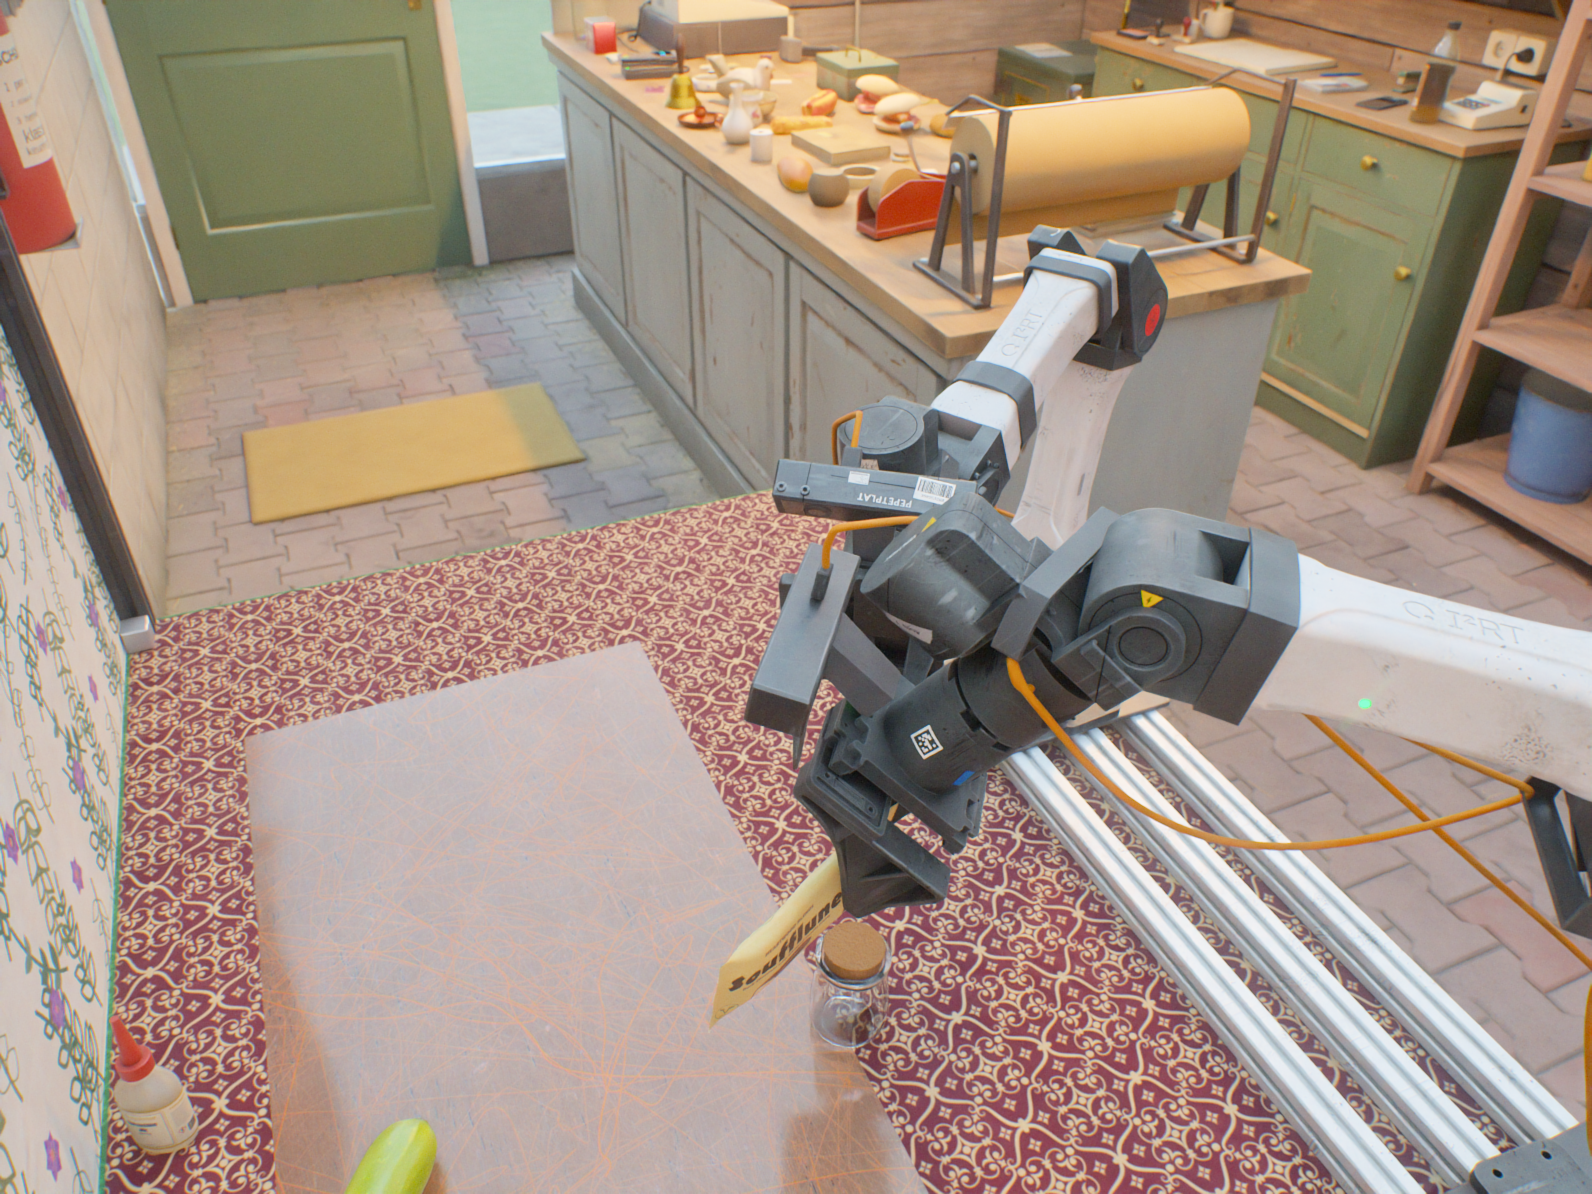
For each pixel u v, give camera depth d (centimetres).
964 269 196.6
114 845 105.2
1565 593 288.9
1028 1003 92.6
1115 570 52.5
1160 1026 90.9
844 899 67.3
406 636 130.9
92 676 111.7
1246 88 342.8
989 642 58.6
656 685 123.9
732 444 305.2
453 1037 89.9
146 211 418.1
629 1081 87.0
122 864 104.0
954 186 194.9
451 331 419.2
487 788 111.6
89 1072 84.3
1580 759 49.3
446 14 420.3
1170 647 51.2
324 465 338.1
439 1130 83.9
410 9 416.0
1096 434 104.8
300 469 336.2
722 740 117.2
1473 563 299.6
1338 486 330.9
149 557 277.0
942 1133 83.8
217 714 120.3
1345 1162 79.6
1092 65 423.0
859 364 223.8
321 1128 84.0
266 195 430.1
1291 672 51.3
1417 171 300.8
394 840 106.2
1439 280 308.4
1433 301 311.9
